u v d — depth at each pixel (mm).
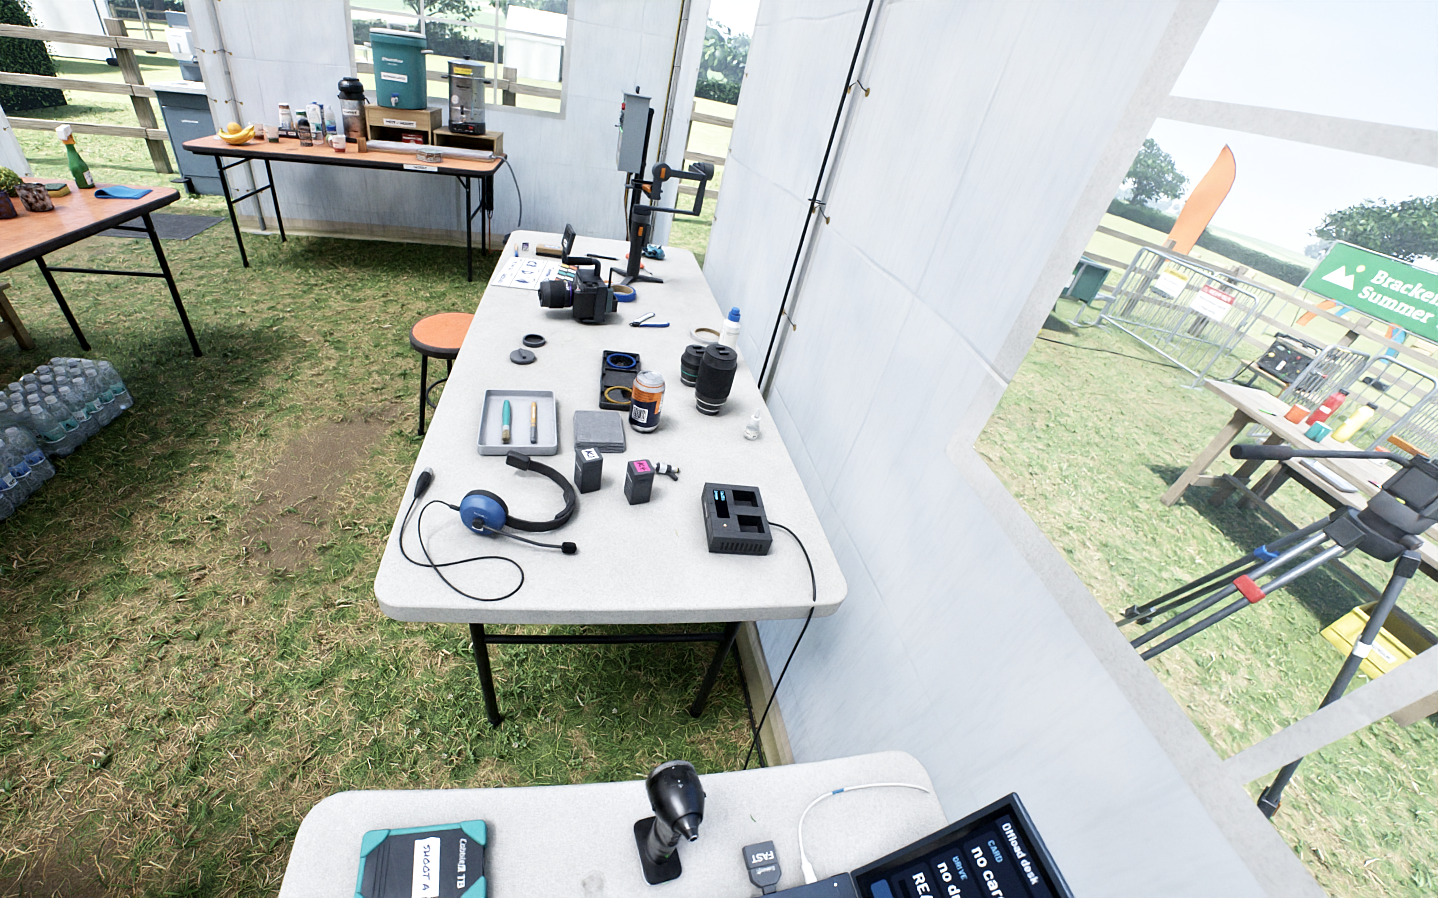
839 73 1156
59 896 794
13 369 1859
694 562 874
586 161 3628
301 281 2956
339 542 1596
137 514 1484
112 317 2295
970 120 742
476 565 779
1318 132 341
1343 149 327
